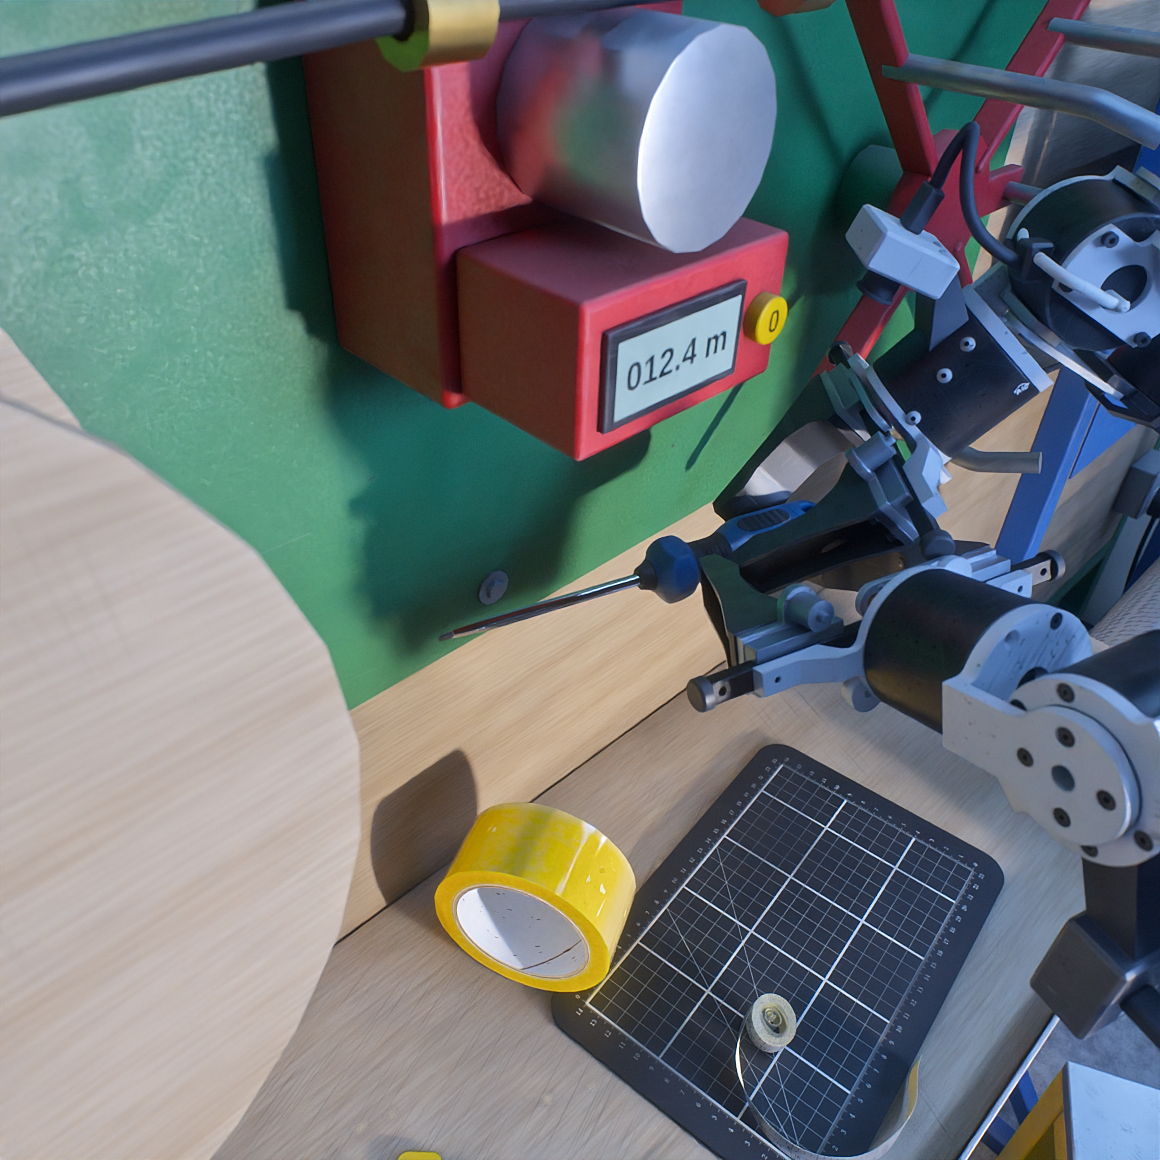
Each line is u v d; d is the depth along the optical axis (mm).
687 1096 514
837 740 721
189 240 319
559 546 546
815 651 358
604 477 545
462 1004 553
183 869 210
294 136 327
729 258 311
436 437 439
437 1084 518
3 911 181
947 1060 536
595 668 648
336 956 574
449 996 557
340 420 397
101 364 317
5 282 286
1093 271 372
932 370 406
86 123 282
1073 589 1823
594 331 281
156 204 306
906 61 451
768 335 337
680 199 281
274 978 252
